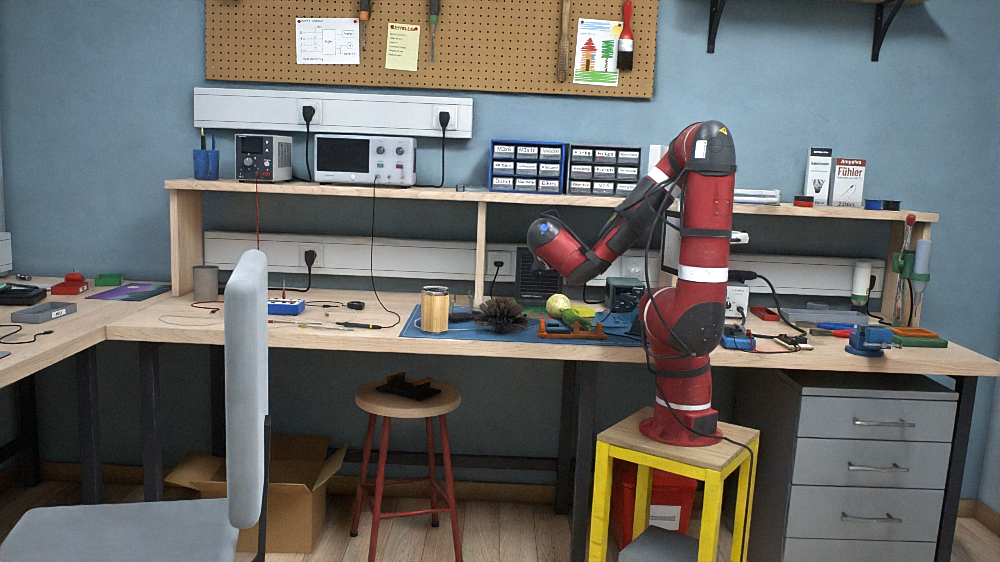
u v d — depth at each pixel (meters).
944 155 2.702
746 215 2.736
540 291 2.601
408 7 2.607
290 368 2.826
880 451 2.180
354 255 2.705
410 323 2.264
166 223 2.745
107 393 2.843
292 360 2.822
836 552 2.228
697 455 1.858
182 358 2.821
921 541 2.228
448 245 2.699
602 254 1.875
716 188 1.669
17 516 2.594
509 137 2.696
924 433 2.171
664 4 2.626
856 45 2.645
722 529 2.741
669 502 2.408
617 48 2.624
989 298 2.781
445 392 2.440
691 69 2.659
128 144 2.702
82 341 1.972
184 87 2.671
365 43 2.626
